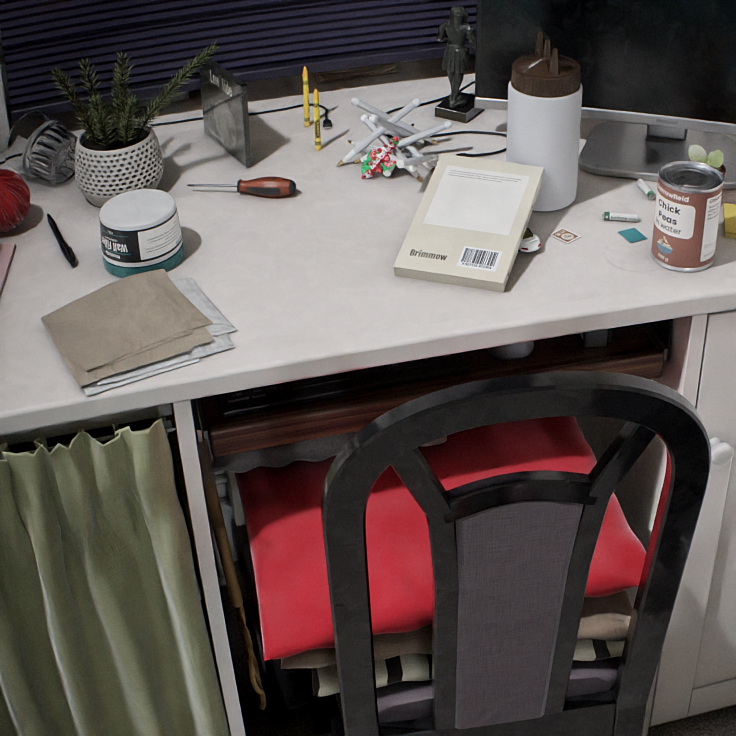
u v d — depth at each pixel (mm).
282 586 1528
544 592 1407
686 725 2139
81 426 1442
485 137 1850
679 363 1642
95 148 1648
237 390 1431
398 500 1613
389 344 1460
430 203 1607
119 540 1533
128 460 1436
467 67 1842
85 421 1440
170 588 1567
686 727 2136
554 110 1597
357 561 1306
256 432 1510
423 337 1471
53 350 1433
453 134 1852
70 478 1415
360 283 1548
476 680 1507
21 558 1500
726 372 1652
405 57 1936
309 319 1489
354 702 1493
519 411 1197
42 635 1601
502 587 1385
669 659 1972
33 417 1361
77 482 1414
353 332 1472
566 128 1621
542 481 1283
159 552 1531
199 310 1484
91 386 1379
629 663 1553
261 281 1547
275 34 1858
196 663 1654
